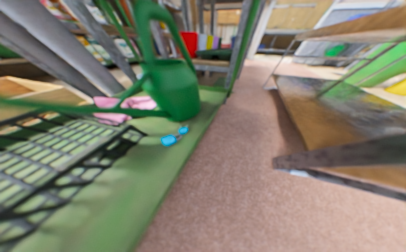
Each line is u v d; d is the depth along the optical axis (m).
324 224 0.230
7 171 0.175
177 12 2.060
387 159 0.119
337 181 0.280
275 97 0.779
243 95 0.793
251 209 0.248
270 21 3.149
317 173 0.296
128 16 1.311
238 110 0.613
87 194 0.153
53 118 0.260
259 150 0.386
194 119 0.308
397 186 0.170
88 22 0.281
